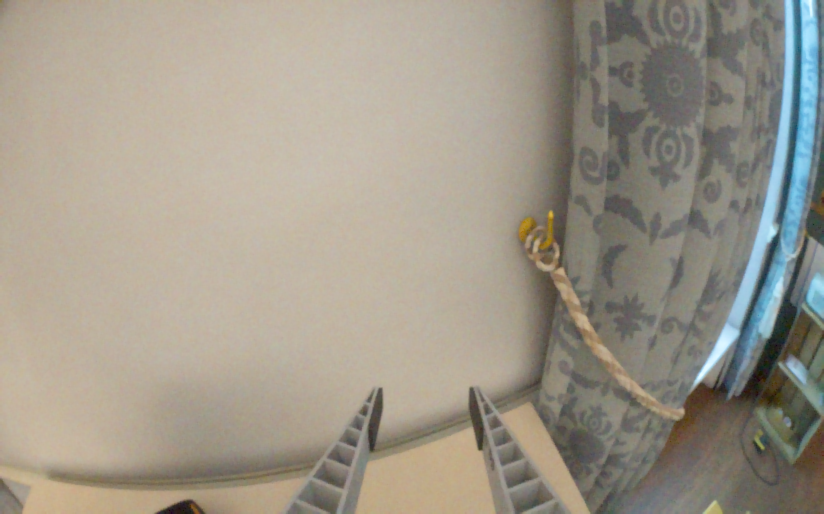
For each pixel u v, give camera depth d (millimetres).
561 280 321
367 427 114
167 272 274
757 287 858
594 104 222
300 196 284
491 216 340
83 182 204
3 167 138
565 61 284
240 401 364
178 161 237
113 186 221
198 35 199
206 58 210
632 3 183
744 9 117
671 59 175
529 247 342
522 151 317
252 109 241
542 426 397
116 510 306
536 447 375
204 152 242
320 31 229
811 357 537
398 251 331
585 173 260
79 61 156
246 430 387
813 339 531
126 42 174
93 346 275
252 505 355
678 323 288
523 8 253
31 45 112
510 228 353
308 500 82
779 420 667
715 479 772
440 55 260
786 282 645
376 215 310
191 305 296
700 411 1046
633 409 371
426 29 248
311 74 243
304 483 82
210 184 255
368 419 118
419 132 286
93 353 278
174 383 329
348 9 227
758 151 203
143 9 168
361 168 288
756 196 240
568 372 364
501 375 454
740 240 257
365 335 365
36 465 317
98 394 303
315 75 244
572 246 306
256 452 409
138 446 358
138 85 195
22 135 144
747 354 871
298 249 304
